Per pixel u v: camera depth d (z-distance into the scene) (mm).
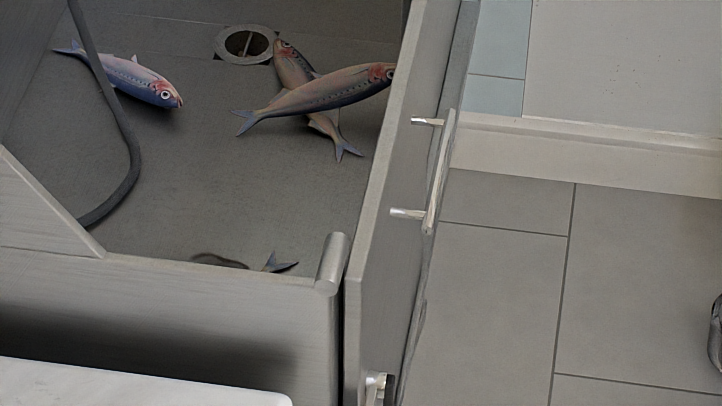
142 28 2644
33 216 1565
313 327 1600
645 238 2983
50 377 1620
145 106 2516
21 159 2433
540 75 2960
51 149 2449
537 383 2750
